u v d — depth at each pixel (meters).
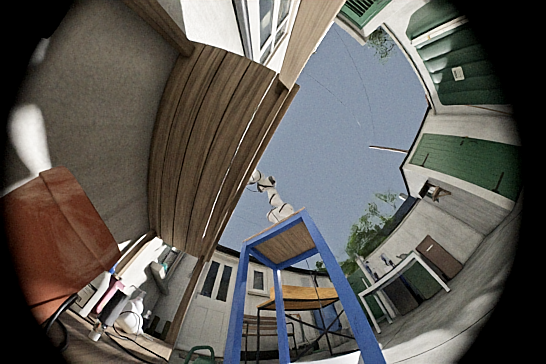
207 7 0.186
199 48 0.270
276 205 1.026
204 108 0.373
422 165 1.256
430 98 0.847
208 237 0.640
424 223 1.543
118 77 0.145
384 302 1.511
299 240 0.642
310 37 0.101
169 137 0.409
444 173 0.822
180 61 0.284
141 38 0.123
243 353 0.908
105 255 0.059
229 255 2.585
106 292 0.140
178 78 0.314
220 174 0.481
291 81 0.246
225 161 0.459
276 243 0.648
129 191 0.390
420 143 1.343
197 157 0.450
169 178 0.485
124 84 0.176
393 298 1.169
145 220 0.578
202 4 0.163
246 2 0.226
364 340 0.085
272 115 0.327
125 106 0.221
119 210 0.349
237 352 0.175
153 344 0.131
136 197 0.450
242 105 0.375
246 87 0.348
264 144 0.434
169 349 0.149
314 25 0.079
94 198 0.211
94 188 0.206
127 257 0.397
